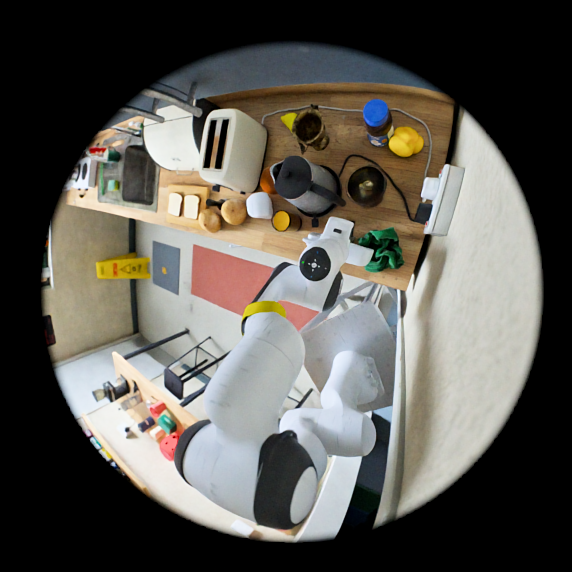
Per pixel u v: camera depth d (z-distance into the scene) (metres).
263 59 0.193
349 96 0.658
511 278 0.147
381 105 0.495
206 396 0.264
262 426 0.259
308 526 0.934
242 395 0.253
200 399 2.428
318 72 0.206
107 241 2.562
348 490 1.163
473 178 0.319
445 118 0.553
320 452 0.401
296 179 0.578
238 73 0.227
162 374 2.648
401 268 0.710
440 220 0.431
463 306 0.237
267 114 0.779
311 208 0.700
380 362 0.778
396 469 0.225
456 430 0.154
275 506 0.197
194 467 0.253
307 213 0.794
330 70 0.198
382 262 0.710
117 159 1.278
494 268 0.183
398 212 0.679
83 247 2.312
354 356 0.790
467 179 0.360
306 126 0.681
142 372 2.593
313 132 0.698
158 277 2.782
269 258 1.981
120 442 1.689
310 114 0.626
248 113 0.828
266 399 0.266
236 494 0.215
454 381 0.195
